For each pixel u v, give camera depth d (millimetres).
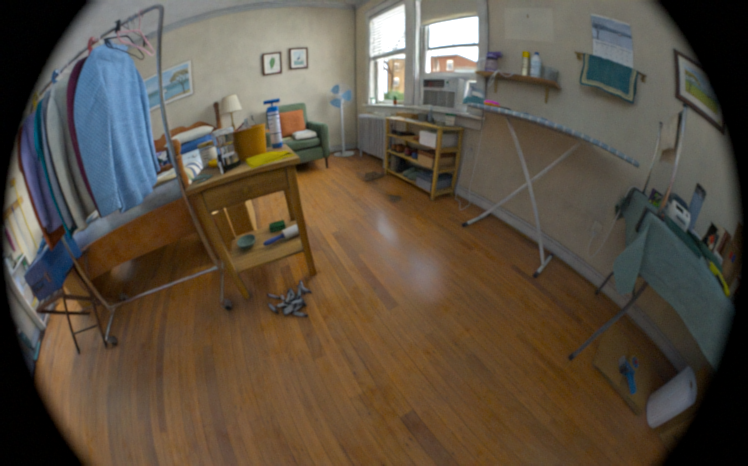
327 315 927
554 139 980
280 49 1994
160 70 359
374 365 735
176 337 706
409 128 2228
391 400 617
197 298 932
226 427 445
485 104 1034
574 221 1022
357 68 2631
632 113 410
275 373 678
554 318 815
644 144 411
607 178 725
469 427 497
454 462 395
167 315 795
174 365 584
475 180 1720
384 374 704
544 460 286
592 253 929
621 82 355
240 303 945
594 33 335
